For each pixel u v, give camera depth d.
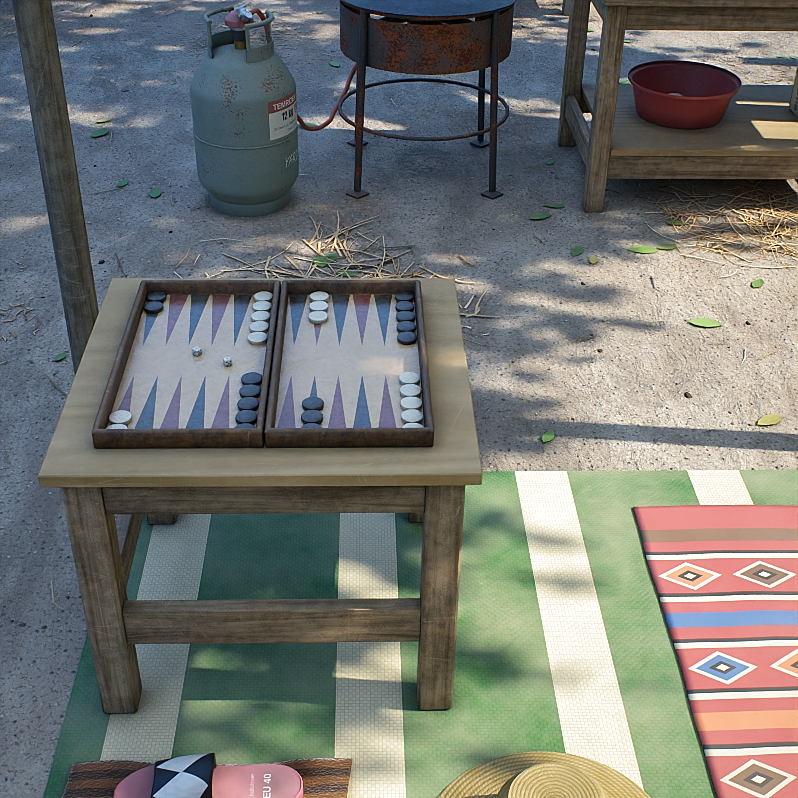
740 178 3.388
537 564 2.150
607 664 1.946
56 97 1.943
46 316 2.879
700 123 3.447
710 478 2.374
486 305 2.959
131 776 1.700
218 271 3.089
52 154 1.990
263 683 1.900
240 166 3.252
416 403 1.674
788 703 1.877
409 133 3.952
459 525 1.638
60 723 1.829
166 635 1.756
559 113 4.123
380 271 3.104
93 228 3.293
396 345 1.821
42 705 1.859
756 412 2.575
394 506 1.625
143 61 4.522
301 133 3.926
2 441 2.444
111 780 1.728
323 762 1.759
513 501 2.302
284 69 3.232
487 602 2.065
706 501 2.311
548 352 2.775
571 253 3.201
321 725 1.830
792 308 2.968
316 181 3.595
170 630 1.750
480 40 3.256
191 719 1.836
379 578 2.112
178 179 3.586
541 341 2.817
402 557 2.160
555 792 1.594
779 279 3.098
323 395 1.701
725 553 2.177
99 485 1.554
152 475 1.549
